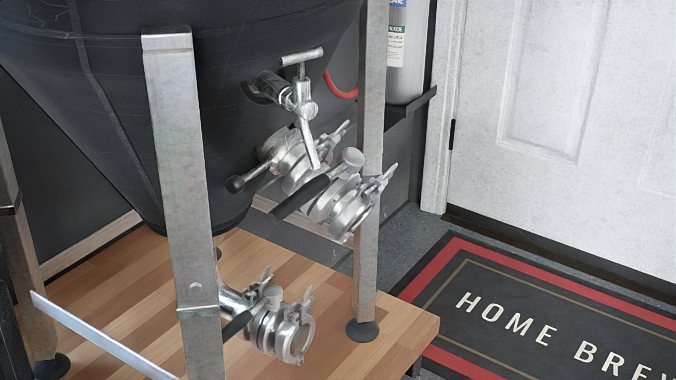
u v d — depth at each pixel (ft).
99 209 4.231
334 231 2.418
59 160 3.886
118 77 1.989
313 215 2.434
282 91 2.046
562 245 6.475
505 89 6.157
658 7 5.172
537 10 5.689
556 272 6.339
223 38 1.962
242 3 1.945
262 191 5.133
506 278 6.256
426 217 7.055
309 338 3.037
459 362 5.437
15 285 2.950
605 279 6.291
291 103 2.008
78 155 3.981
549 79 5.882
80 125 2.284
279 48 2.087
